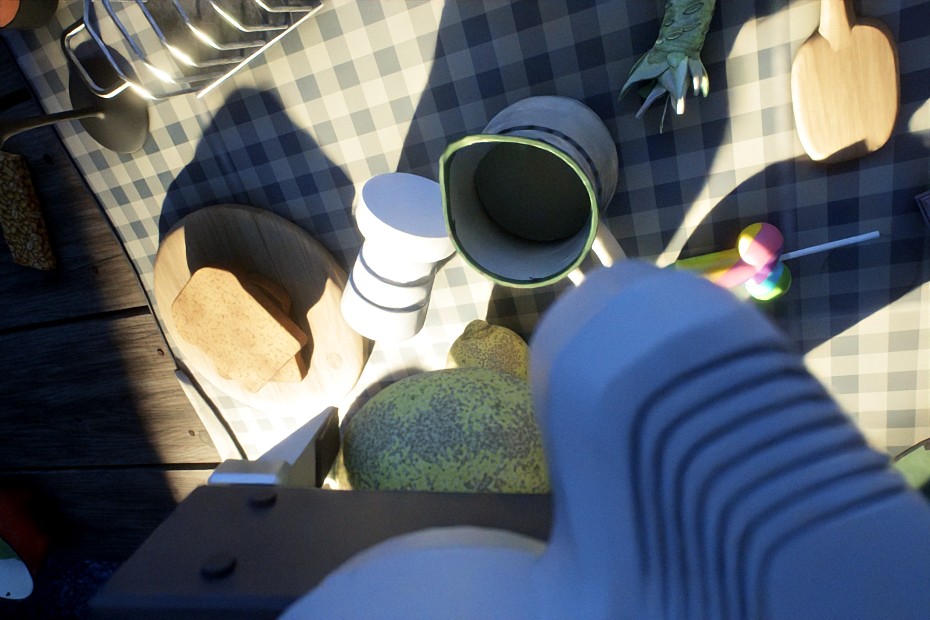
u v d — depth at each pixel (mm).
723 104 347
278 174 459
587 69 359
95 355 640
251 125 445
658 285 56
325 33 394
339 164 439
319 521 121
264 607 96
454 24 369
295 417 595
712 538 57
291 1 380
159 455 700
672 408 54
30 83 484
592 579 60
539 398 65
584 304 62
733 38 330
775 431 54
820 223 365
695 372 55
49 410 720
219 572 101
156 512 768
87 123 478
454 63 380
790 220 368
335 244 476
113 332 613
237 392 573
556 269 303
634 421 55
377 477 196
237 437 638
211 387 609
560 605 66
